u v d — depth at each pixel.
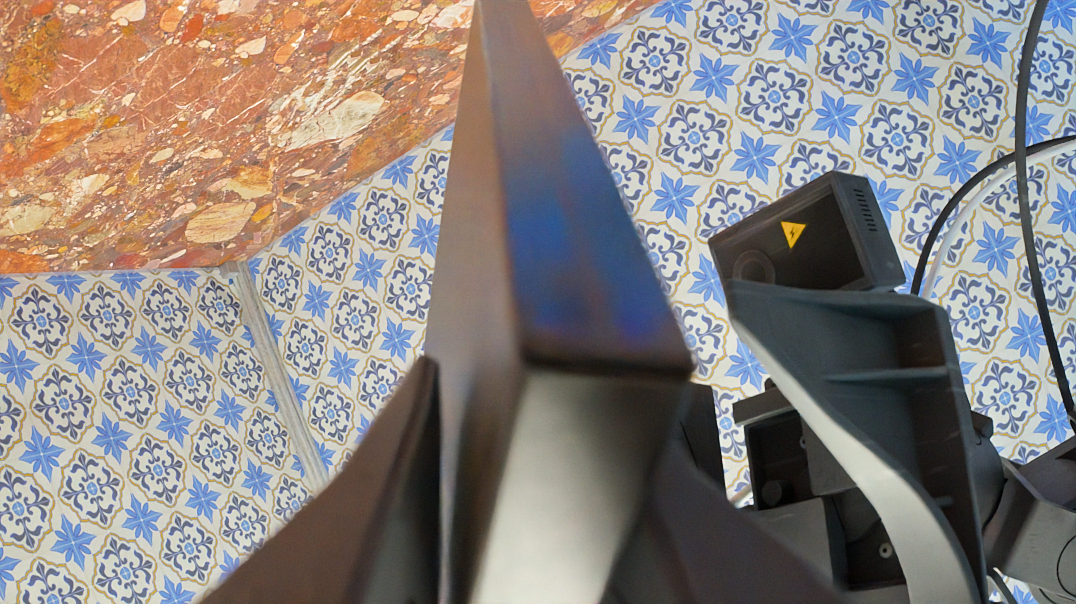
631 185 0.720
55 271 0.662
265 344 0.893
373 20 0.528
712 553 0.055
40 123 0.430
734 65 0.671
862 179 0.261
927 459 0.193
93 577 0.563
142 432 0.691
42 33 0.351
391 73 0.624
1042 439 0.570
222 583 0.050
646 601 0.060
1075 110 0.540
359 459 0.068
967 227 0.594
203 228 0.758
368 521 0.059
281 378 0.891
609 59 0.720
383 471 0.066
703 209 0.693
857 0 0.618
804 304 0.187
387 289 0.838
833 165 0.641
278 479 0.837
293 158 0.700
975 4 0.571
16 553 0.503
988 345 0.591
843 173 0.251
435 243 0.809
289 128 0.636
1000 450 0.588
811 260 0.256
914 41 0.600
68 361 0.640
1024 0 0.550
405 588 0.065
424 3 0.535
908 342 0.205
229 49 0.475
